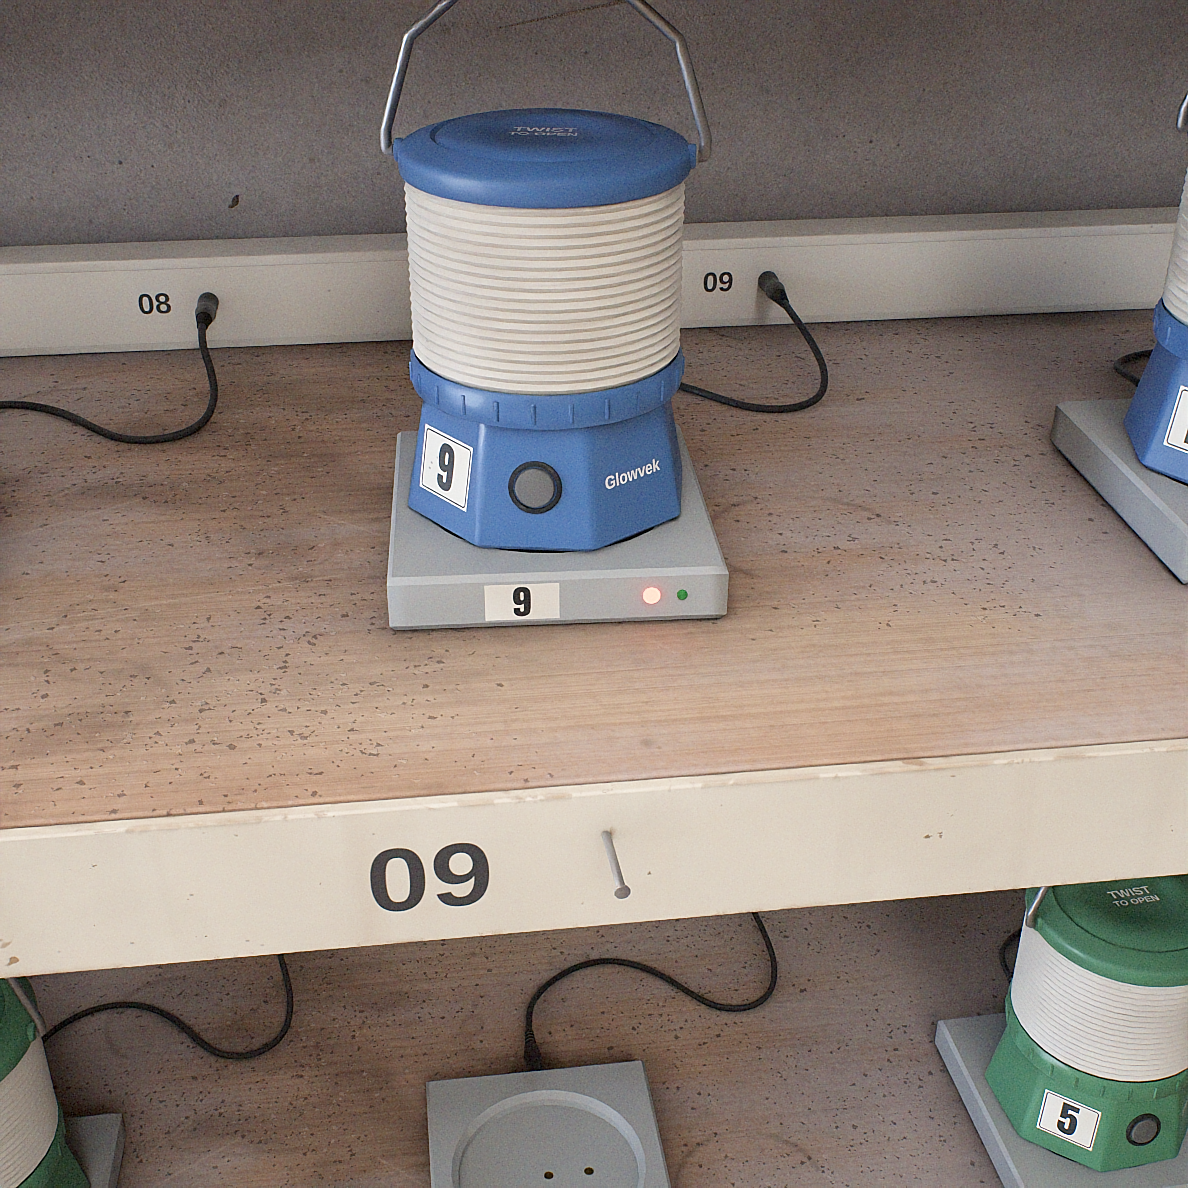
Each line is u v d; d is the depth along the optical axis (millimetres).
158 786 428
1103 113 767
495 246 458
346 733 451
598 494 497
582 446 490
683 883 449
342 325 727
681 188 483
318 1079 791
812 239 738
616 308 472
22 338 709
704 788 432
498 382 480
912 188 772
